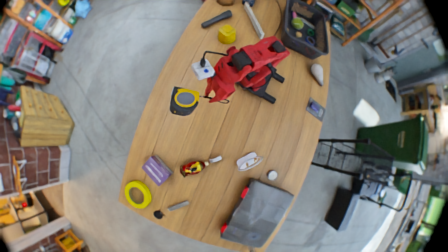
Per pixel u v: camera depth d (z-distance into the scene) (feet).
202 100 1.758
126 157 4.230
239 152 1.711
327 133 4.264
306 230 3.979
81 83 4.457
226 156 1.708
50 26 3.139
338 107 4.335
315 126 1.729
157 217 1.636
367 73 4.477
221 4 1.861
